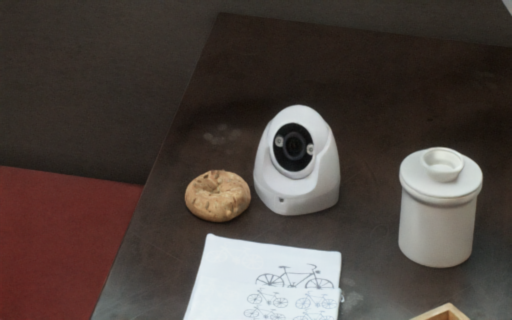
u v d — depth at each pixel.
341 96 2.368
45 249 2.539
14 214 2.620
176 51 2.645
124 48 2.660
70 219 2.614
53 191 2.686
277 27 2.553
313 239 2.045
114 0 2.627
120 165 2.753
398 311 1.921
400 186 2.161
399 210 2.111
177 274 1.968
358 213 2.101
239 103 2.338
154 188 2.133
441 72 2.445
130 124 2.717
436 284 1.972
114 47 2.663
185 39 2.633
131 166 2.750
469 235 2.006
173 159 2.198
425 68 2.454
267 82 2.396
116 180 2.767
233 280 1.947
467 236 2.002
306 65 2.447
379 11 2.550
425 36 2.554
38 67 2.704
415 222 1.990
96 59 2.678
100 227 2.597
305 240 2.042
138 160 2.743
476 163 2.220
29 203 2.651
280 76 2.413
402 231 2.020
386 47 2.508
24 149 2.775
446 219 1.973
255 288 1.920
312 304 1.894
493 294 1.958
